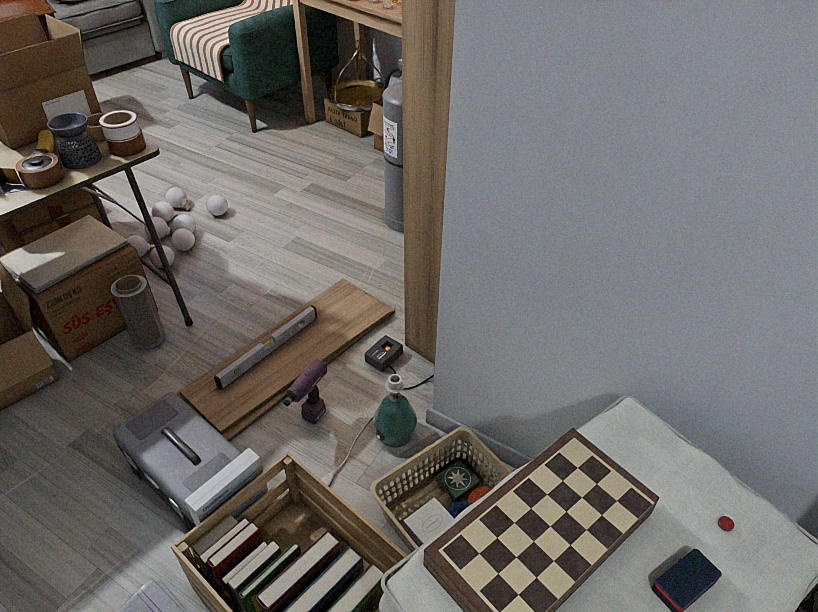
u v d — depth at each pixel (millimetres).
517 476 1198
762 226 1122
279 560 1460
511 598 1032
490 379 1773
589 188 1260
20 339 1990
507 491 1175
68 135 1730
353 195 3027
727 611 1087
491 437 1930
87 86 1947
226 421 2013
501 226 1435
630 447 1326
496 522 1129
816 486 1390
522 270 1478
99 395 2123
